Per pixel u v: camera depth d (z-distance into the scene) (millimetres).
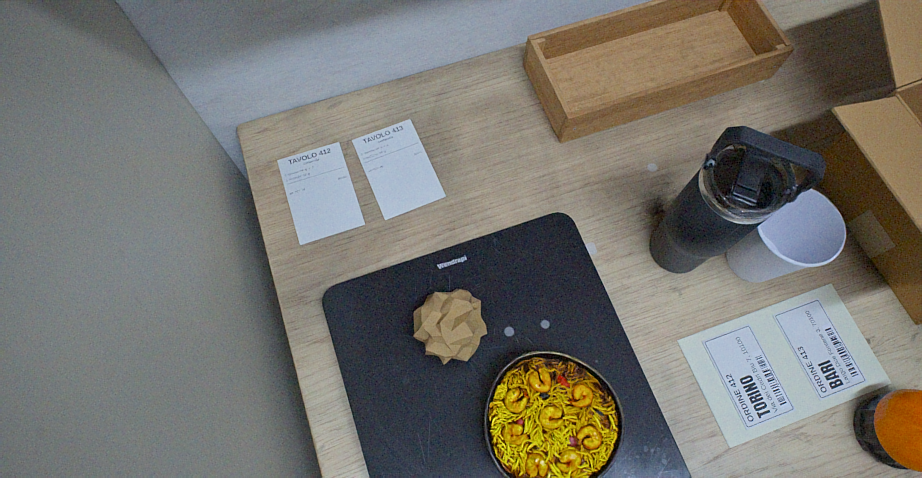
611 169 746
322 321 671
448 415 606
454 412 607
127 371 347
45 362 274
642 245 708
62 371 285
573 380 566
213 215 642
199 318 496
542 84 752
